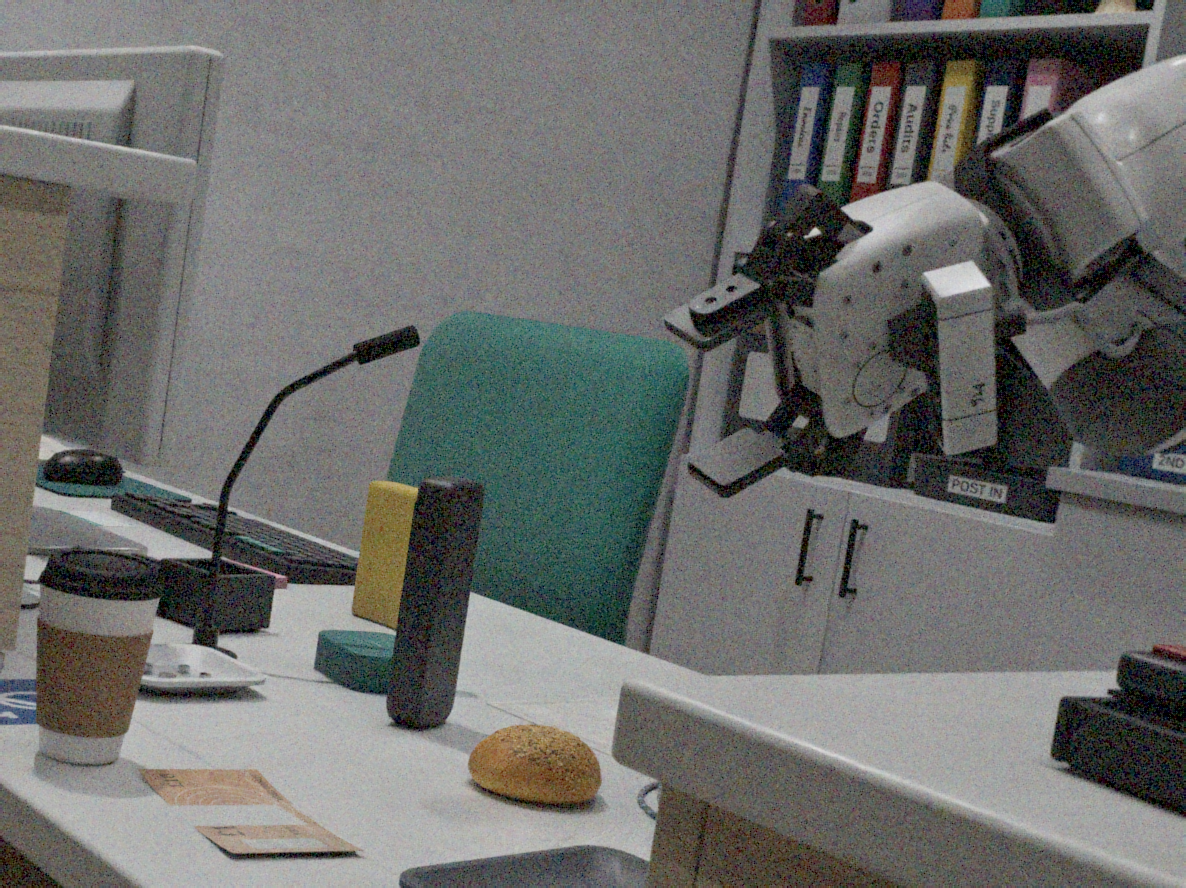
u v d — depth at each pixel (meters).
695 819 0.604
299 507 2.844
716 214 3.253
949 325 0.816
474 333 2.026
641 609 3.313
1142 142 0.891
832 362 0.861
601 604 1.766
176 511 1.843
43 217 1.180
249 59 2.660
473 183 2.931
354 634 1.303
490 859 0.862
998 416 3.110
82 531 1.706
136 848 0.847
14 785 0.919
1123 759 0.522
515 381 1.926
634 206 3.138
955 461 2.956
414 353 2.921
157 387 1.452
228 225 2.687
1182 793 0.504
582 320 3.114
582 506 1.800
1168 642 2.404
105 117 1.489
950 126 2.894
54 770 0.953
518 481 1.888
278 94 2.697
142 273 1.461
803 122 3.135
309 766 1.033
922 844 0.494
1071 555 2.526
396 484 1.505
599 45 3.032
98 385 1.510
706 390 3.246
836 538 2.963
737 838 0.588
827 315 0.845
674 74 3.139
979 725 0.594
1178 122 0.894
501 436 1.927
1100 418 0.972
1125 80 0.923
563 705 1.285
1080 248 0.852
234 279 2.708
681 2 3.120
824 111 3.115
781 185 3.266
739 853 0.587
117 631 0.954
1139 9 2.872
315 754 1.061
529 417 1.895
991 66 2.838
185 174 1.211
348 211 2.803
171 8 2.574
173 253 1.440
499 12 2.903
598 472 1.791
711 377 3.247
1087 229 0.841
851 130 3.050
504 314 3.014
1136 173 0.887
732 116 3.234
